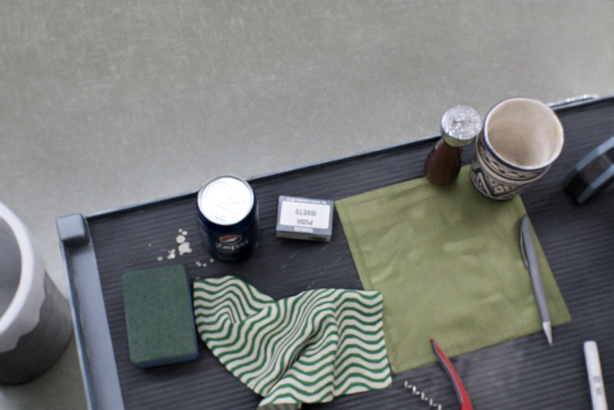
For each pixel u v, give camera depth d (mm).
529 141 910
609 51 2034
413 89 1986
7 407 1713
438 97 1980
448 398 869
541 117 873
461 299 904
